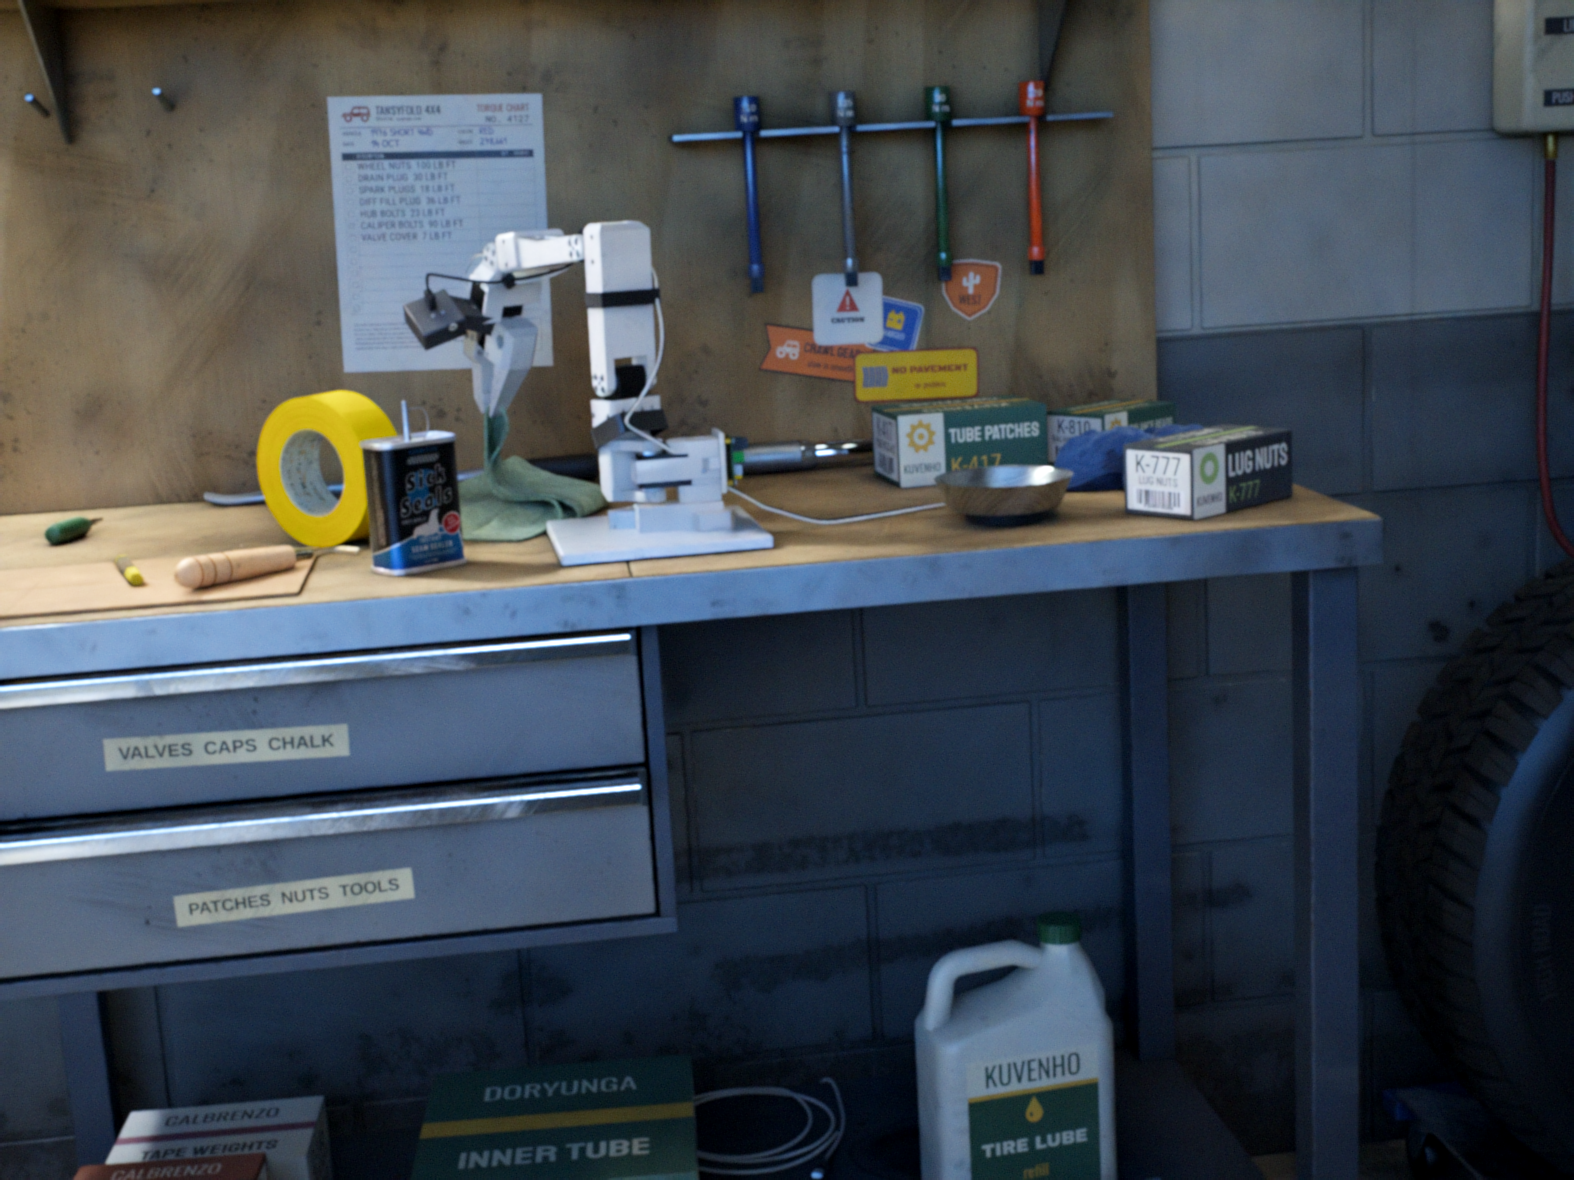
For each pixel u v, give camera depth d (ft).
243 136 7.011
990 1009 6.790
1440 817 6.995
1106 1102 6.826
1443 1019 7.106
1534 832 6.812
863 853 7.924
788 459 7.087
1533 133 7.765
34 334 7.039
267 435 6.175
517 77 7.096
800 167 7.282
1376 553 5.723
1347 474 7.906
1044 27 7.219
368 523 6.091
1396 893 7.271
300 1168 6.834
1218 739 8.037
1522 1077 6.999
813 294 7.368
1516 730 6.816
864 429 7.487
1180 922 8.152
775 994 7.983
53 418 7.098
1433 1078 8.435
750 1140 7.484
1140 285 7.526
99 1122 7.433
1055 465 6.411
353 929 5.669
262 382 7.170
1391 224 7.744
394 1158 7.500
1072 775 7.983
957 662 7.835
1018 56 7.313
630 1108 6.661
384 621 5.387
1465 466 7.965
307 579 5.666
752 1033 8.000
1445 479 7.964
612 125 7.168
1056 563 5.604
